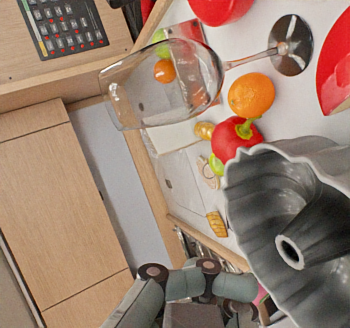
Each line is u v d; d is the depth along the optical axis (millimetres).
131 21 837
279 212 434
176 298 126
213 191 693
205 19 384
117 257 1068
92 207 1029
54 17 780
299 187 396
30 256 962
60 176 988
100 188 1209
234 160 345
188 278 127
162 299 117
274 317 784
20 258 952
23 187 948
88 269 1031
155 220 1210
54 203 984
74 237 1011
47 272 983
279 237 319
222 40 440
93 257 1036
